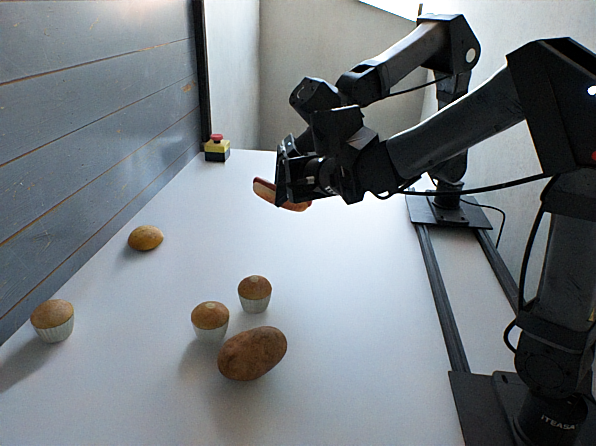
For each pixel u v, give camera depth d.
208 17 1.758
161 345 0.687
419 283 0.858
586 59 0.423
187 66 1.349
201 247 0.955
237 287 0.829
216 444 0.539
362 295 0.818
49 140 0.747
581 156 0.376
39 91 0.713
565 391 0.463
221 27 1.936
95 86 0.869
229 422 0.567
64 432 0.547
